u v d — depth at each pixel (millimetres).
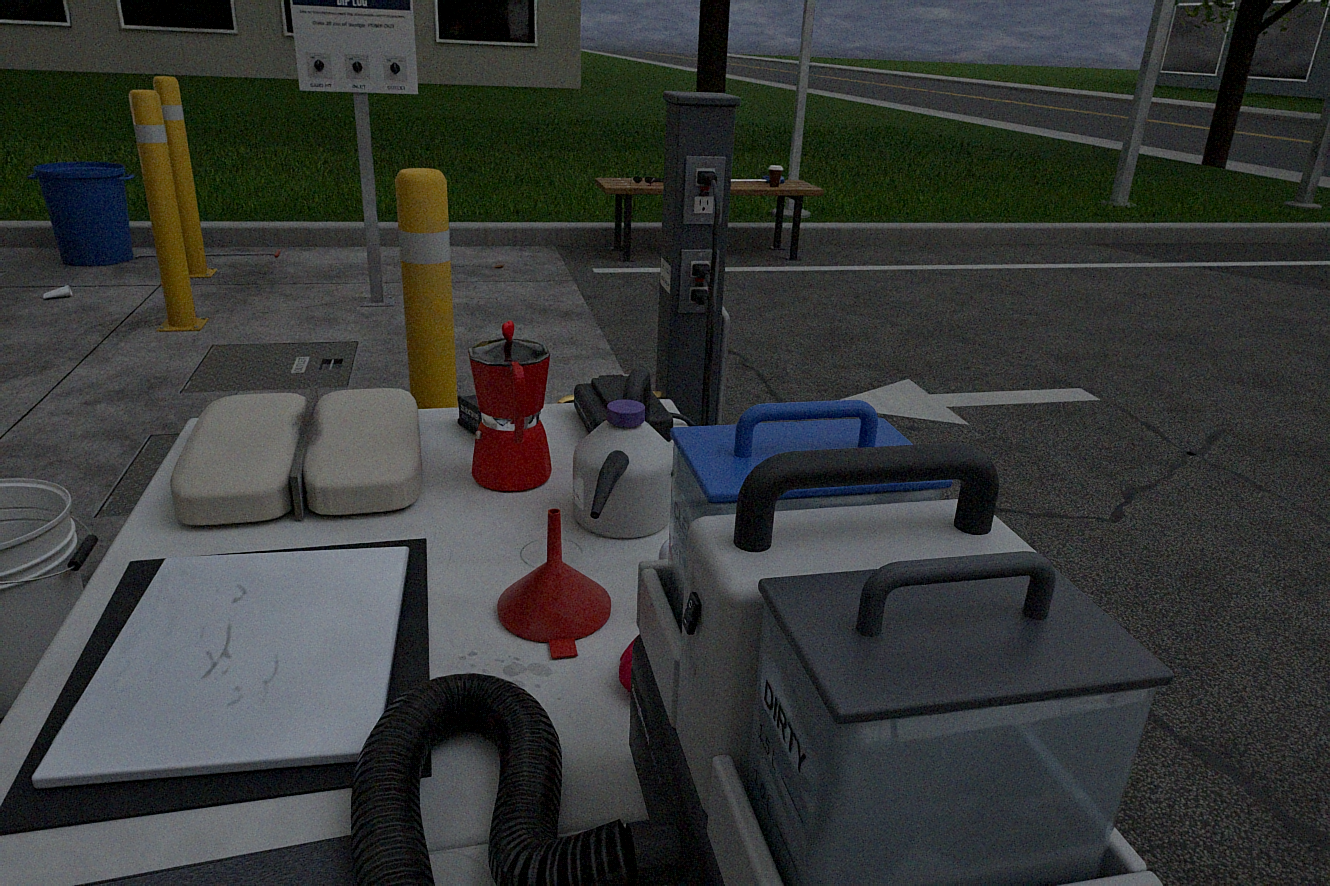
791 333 4602
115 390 3540
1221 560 2698
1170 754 1939
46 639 1748
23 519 1881
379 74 4343
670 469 1151
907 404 3758
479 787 769
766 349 4348
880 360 4268
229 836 713
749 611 509
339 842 697
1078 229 7025
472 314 4672
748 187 5922
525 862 622
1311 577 2631
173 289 4180
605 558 1111
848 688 413
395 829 652
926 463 538
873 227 6667
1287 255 6979
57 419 3270
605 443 1132
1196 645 2303
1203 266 6489
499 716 786
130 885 656
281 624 933
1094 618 473
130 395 3501
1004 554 455
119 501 2749
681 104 1579
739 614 509
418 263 2173
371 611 960
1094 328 4914
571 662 926
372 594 988
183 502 1111
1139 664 439
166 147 3993
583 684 895
